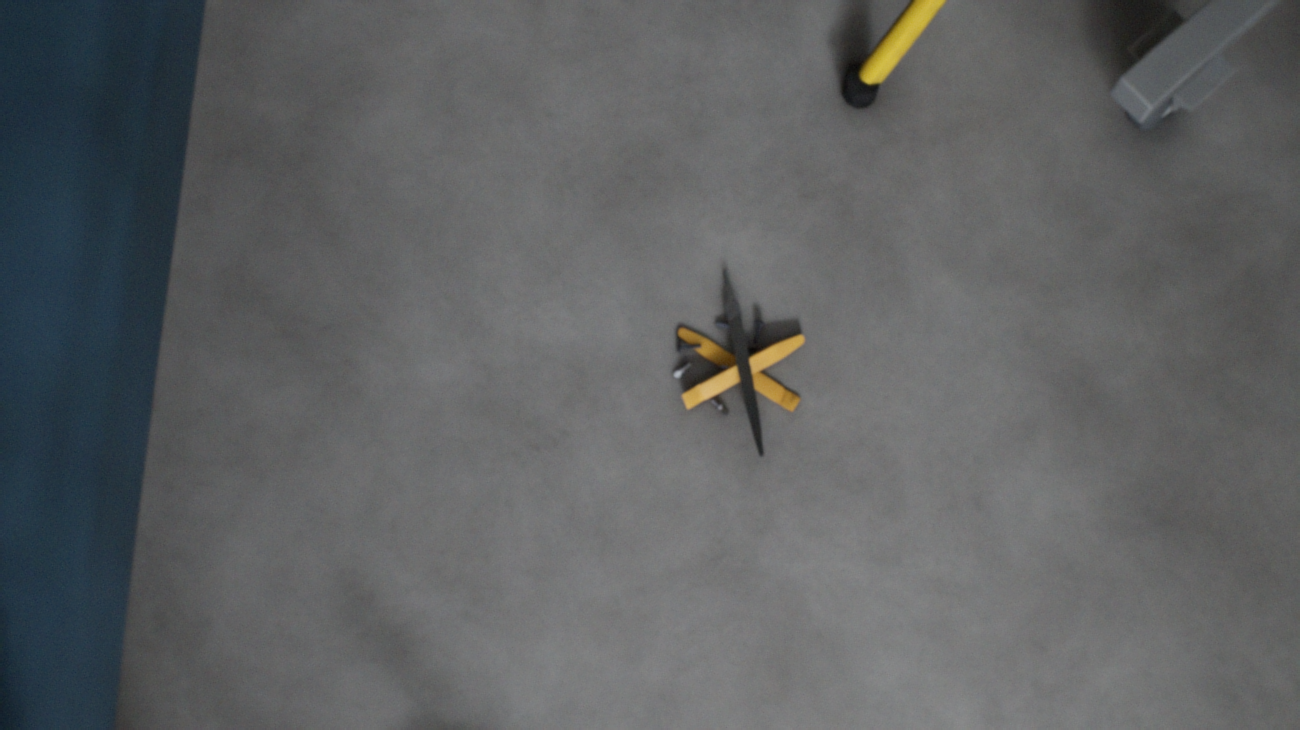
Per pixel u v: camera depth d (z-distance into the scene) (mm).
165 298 1267
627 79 1635
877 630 1473
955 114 1639
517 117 1616
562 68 1635
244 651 1442
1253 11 1502
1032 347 1564
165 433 1501
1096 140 1637
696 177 1604
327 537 1477
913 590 1485
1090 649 1475
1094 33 1675
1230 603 1494
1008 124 1638
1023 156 1627
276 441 1503
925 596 1484
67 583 1066
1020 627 1479
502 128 1612
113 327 1141
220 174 1584
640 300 1562
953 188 1613
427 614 1459
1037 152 1629
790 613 1474
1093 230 1605
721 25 1658
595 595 1471
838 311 1567
